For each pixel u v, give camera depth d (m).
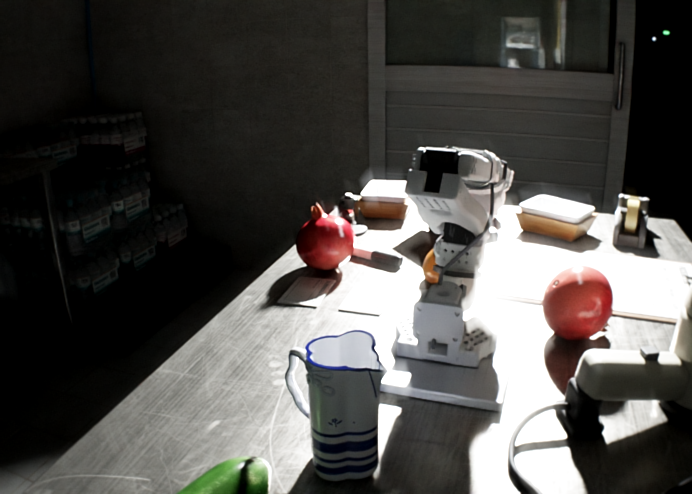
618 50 2.032
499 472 0.432
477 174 0.521
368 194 1.089
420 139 2.419
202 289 2.672
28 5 2.359
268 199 2.787
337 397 0.397
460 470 0.437
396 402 0.531
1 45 2.248
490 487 0.416
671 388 0.461
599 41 2.088
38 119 2.544
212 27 2.578
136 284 2.454
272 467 0.447
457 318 0.540
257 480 0.384
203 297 2.639
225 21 2.548
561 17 2.108
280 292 0.773
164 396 0.542
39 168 1.758
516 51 2.211
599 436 0.463
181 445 0.471
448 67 2.269
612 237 0.911
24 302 2.077
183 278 2.513
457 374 0.552
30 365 2.039
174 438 0.480
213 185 2.858
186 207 2.953
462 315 0.537
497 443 0.466
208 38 2.602
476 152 0.593
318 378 0.393
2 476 1.441
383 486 0.424
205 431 0.491
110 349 2.139
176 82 2.731
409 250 0.914
